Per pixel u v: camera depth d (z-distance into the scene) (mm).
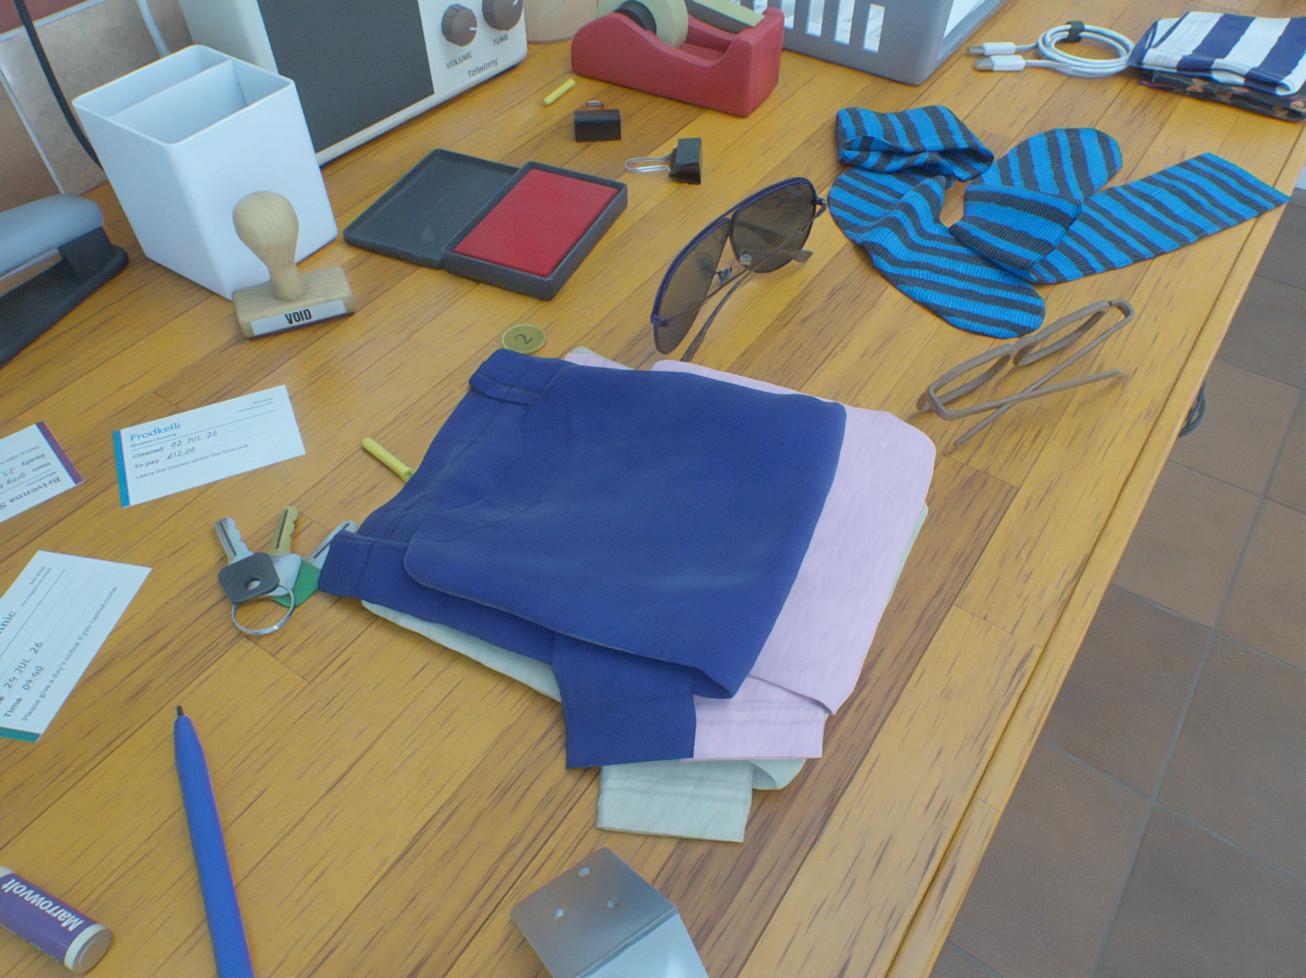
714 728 349
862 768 365
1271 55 710
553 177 613
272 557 426
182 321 541
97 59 596
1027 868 1257
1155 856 1268
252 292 531
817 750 342
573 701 367
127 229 600
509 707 382
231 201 517
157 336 533
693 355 511
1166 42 729
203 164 494
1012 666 394
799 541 385
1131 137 670
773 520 395
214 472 465
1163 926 1211
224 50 585
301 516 447
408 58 649
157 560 431
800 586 387
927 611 412
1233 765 1351
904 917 329
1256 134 671
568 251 563
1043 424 486
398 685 389
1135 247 579
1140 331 533
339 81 616
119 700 385
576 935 297
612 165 649
